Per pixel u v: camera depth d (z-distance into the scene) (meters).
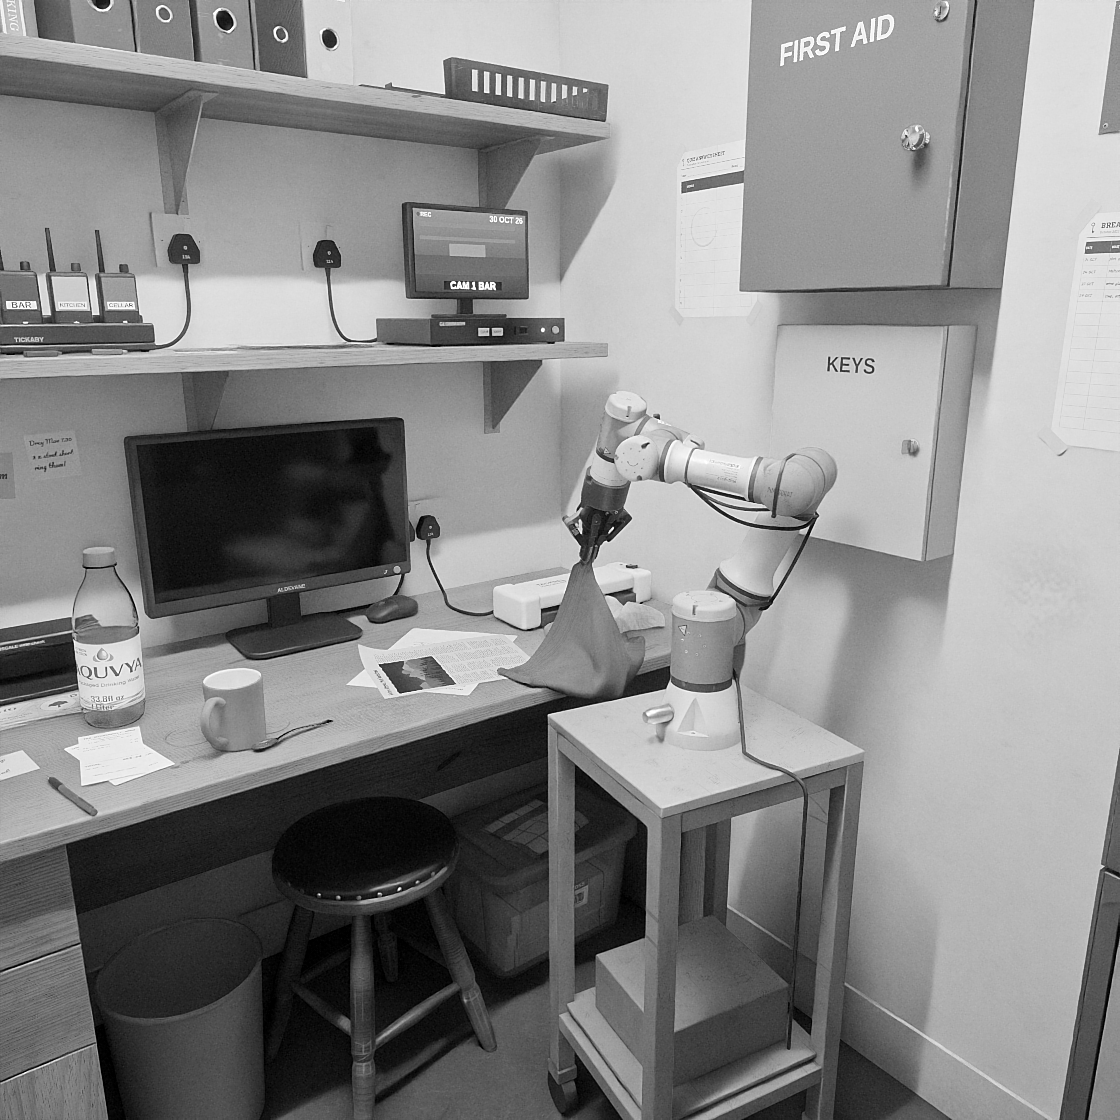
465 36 1.867
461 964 1.694
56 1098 1.215
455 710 1.446
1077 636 1.315
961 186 1.217
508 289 1.872
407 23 1.792
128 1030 1.434
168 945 1.650
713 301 1.758
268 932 2.005
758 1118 1.609
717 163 1.698
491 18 1.892
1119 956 0.714
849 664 1.639
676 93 1.753
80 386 1.586
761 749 1.335
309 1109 1.630
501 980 1.944
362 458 1.774
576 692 1.542
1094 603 1.289
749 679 1.838
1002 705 1.421
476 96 1.626
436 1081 1.689
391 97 1.540
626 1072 1.425
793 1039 1.489
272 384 1.779
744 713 1.455
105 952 1.810
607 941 2.064
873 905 1.679
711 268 1.749
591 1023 1.524
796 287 1.421
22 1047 1.176
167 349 1.616
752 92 1.430
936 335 1.320
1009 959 1.479
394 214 1.854
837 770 1.315
